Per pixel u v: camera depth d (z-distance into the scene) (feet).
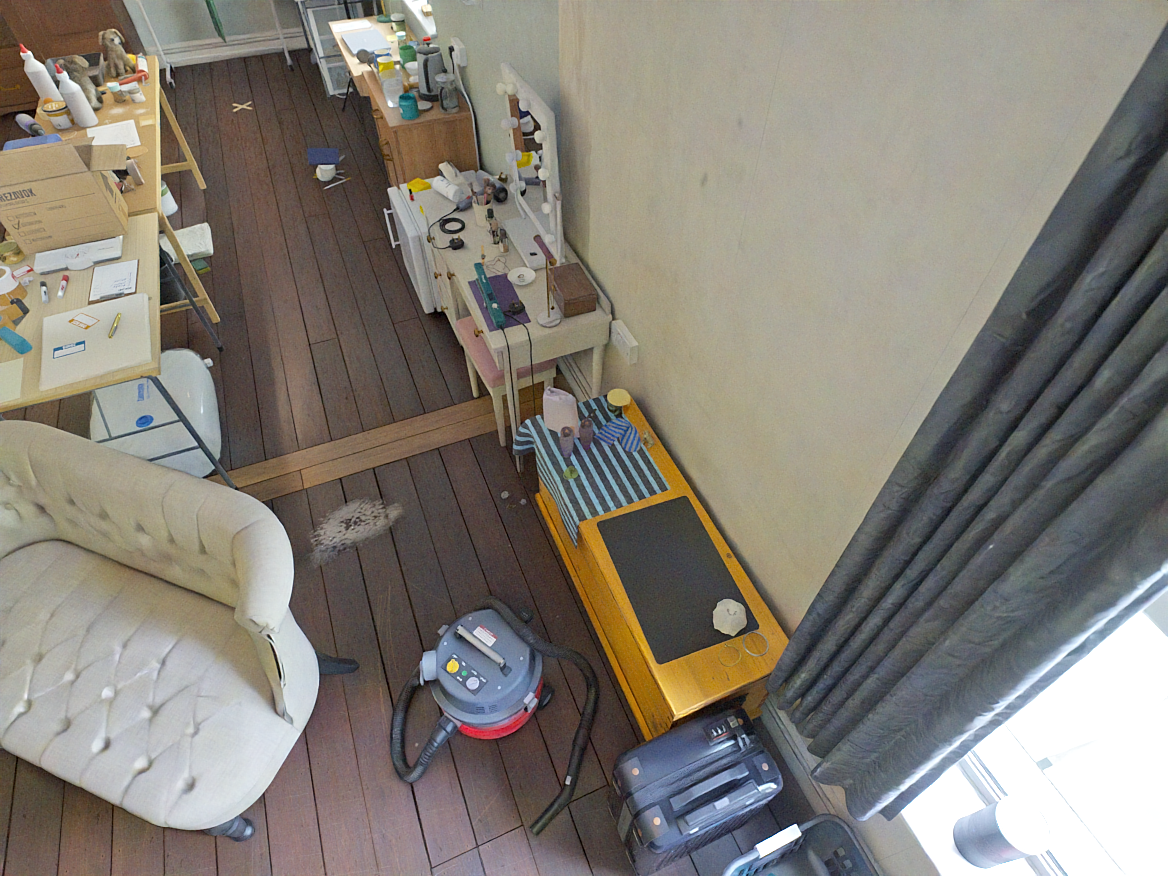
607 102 6.265
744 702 6.286
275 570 5.127
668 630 5.771
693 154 5.132
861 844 5.863
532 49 7.684
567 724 7.014
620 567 6.169
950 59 2.933
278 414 9.856
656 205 5.958
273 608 5.002
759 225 4.611
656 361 7.010
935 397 3.591
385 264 12.320
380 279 12.020
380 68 11.235
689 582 6.074
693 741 5.301
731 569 6.170
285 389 10.193
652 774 5.141
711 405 6.118
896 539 3.597
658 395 7.236
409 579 8.105
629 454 7.040
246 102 16.762
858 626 4.494
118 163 7.942
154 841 6.289
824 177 3.881
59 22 15.163
